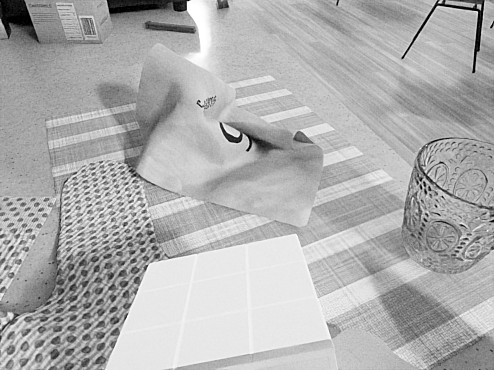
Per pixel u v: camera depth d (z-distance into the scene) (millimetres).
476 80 2544
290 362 136
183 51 679
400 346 269
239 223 359
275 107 526
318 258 328
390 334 276
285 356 135
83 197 379
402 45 3012
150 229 347
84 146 452
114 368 148
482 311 291
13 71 611
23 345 255
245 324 155
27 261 325
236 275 190
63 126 485
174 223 358
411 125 2108
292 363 136
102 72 611
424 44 3032
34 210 366
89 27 683
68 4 658
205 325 160
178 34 744
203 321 162
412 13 3639
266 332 148
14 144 456
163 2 819
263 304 164
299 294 165
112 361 152
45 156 439
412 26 3356
